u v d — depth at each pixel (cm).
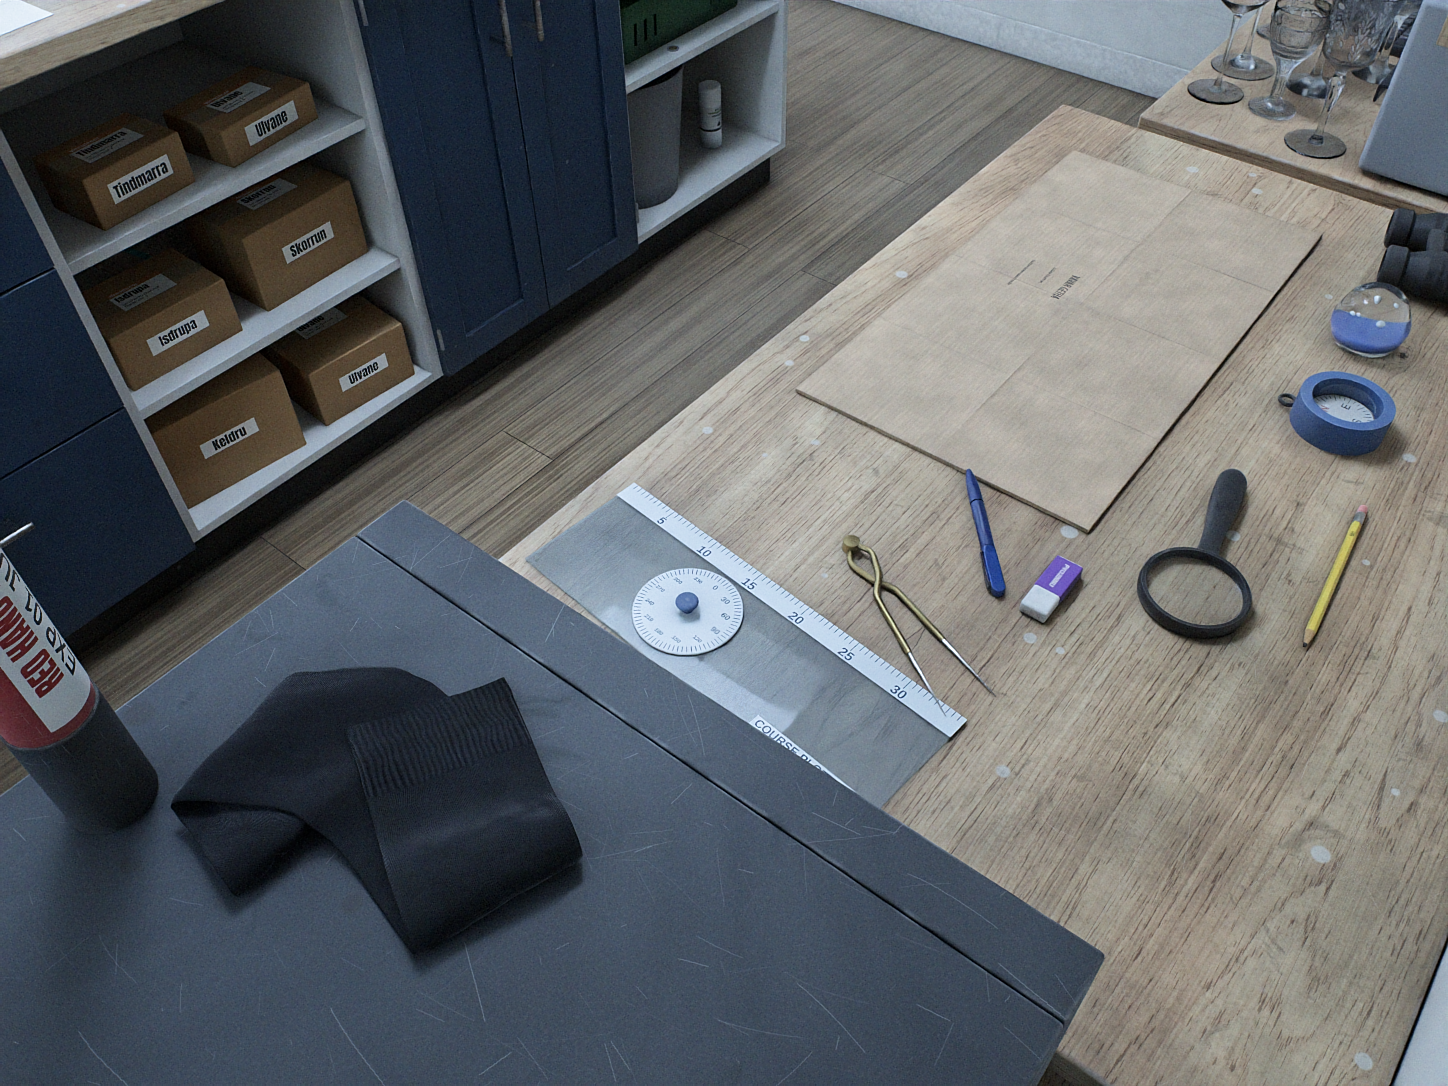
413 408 225.2
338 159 196.4
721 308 251.9
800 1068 36.9
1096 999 69.2
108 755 40.9
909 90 320.4
